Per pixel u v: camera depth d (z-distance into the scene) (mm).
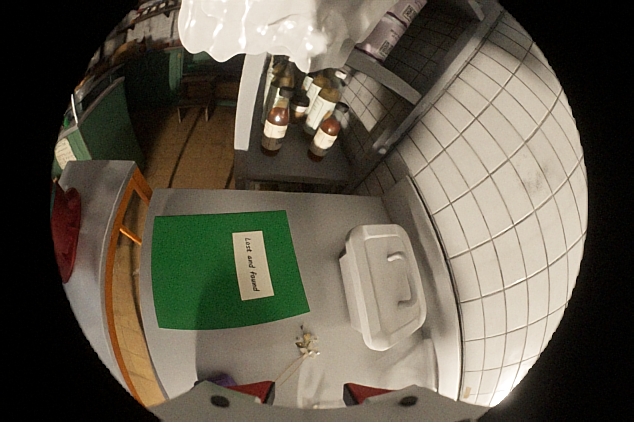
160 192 185
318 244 260
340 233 288
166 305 112
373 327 148
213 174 1134
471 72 155
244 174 366
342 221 304
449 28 140
